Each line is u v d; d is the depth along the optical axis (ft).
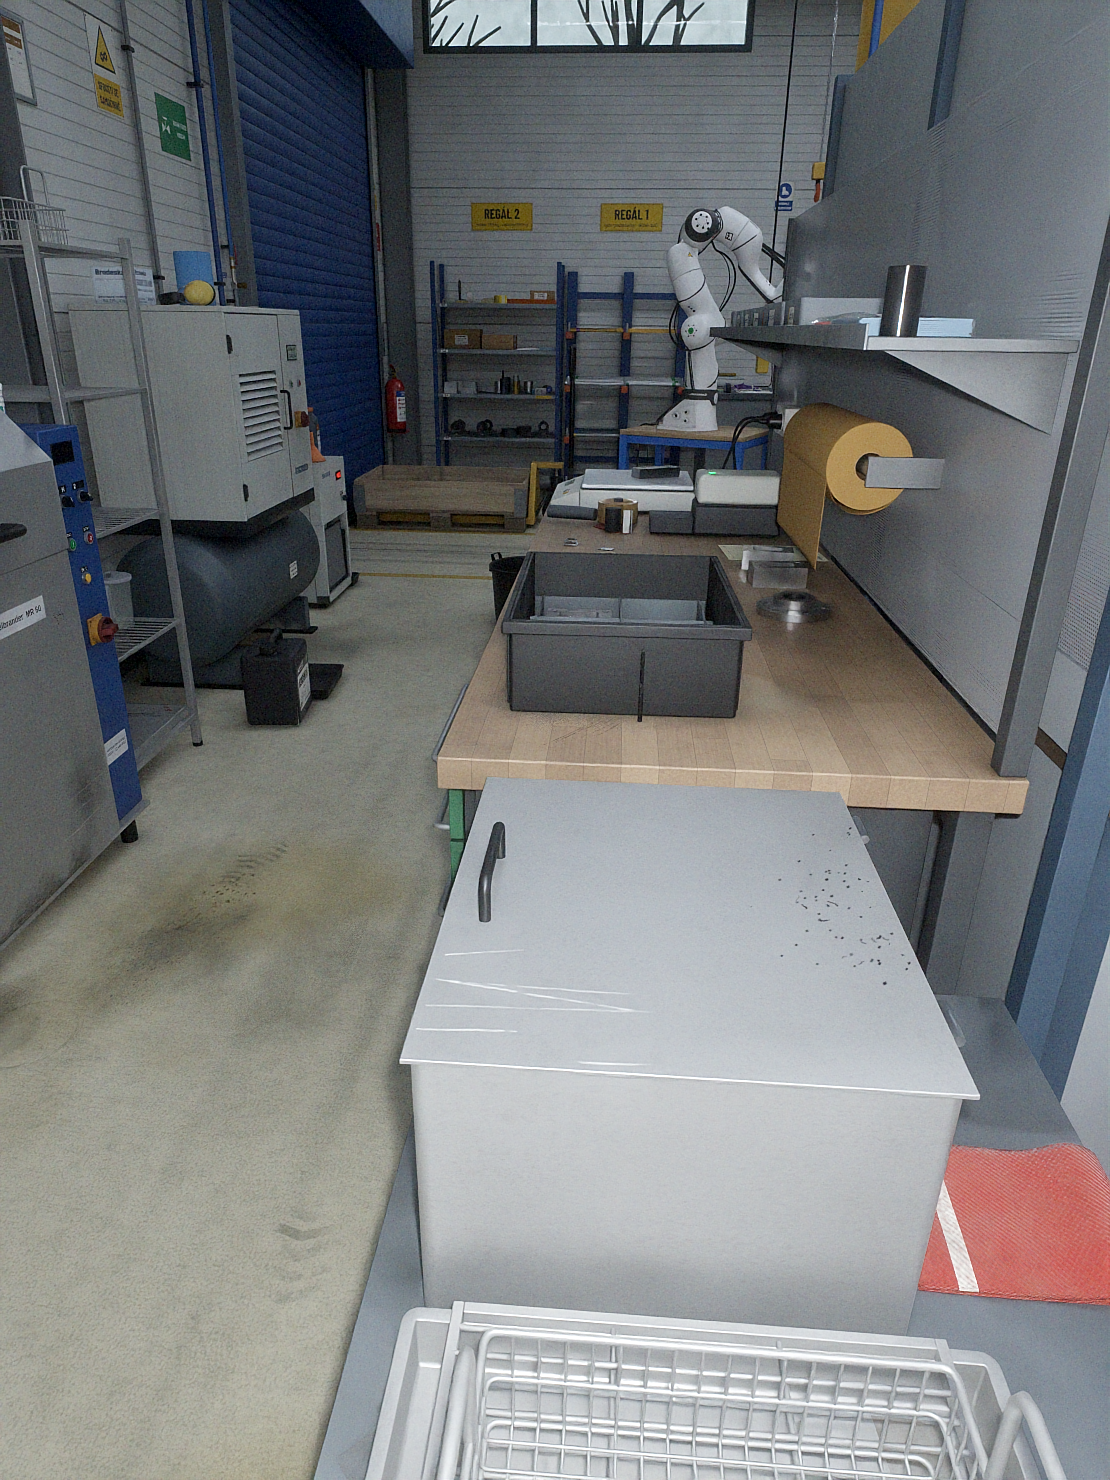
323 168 19.523
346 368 21.713
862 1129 2.029
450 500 21.888
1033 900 3.692
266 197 16.568
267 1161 5.403
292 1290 4.683
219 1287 4.693
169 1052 6.201
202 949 7.226
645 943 2.425
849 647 4.810
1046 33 4.065
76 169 11.260
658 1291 2.272
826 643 4.867
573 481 8.824
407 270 25.508
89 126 11.492
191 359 10.803
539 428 26.851
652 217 25.187
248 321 11.334
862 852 2.863
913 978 2.307
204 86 14.511
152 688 12.373
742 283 25.651
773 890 2.662
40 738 7.033
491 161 24.964
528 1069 2.015
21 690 6.783
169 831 8.897
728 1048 2.074
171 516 11.540
